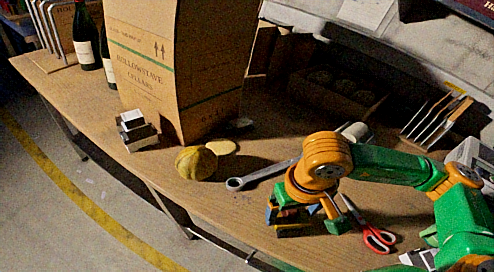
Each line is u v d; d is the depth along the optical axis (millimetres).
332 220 298
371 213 616
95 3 374
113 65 345
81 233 679
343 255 505
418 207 701
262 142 616
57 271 514
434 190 368
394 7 696
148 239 861
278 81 839
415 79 900
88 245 672
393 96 985
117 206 860
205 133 539
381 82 948
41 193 627
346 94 855
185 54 314
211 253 982
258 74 819
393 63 824
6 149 560
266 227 472
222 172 505
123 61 328
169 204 665
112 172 778
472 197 312
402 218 648
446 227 282
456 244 230
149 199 814
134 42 284
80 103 391
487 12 516
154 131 430
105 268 664
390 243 565
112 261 702
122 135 382
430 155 911
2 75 638
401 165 305
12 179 539
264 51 752
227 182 479
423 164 333
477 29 688
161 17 237
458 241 229
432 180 343
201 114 477
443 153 962
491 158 763
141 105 425
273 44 748
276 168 571
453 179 347
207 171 447
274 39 731
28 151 653
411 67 819
